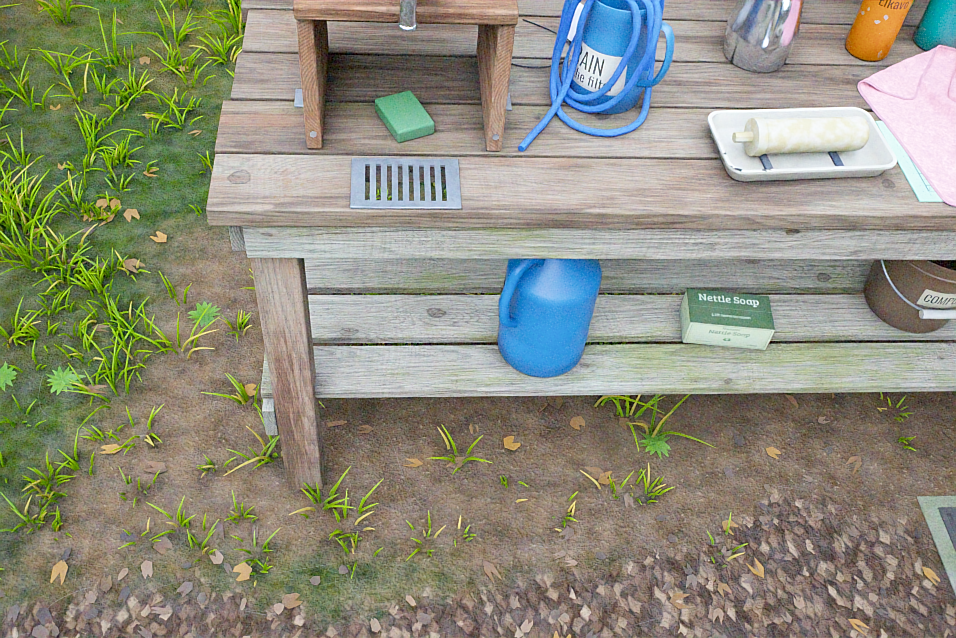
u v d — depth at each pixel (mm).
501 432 2022
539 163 1370
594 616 1775
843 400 2139
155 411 1996
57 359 2062
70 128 2541
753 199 1353
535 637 1742
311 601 1757
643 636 1757
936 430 2103
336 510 1878
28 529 1808
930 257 1444
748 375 1787
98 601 1729
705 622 1782
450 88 1468
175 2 2947
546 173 1357
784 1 1414
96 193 2394
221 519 1849
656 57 1559
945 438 2091
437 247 1361
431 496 1912
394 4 1185
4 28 2803
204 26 2879
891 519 1951
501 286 1887
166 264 2260
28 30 2805
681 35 1605
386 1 1188
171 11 2916
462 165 1356
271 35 1524
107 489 1874
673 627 1772
